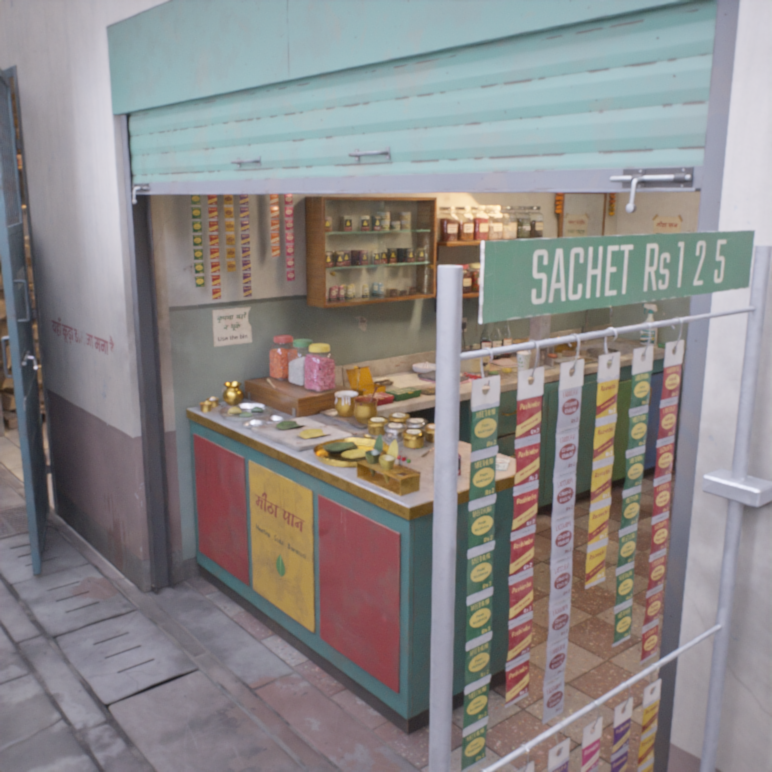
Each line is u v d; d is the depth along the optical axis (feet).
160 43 9.398
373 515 8.863
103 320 12.063
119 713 9.432
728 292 4.490
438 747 3.178
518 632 3.404
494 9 5.504
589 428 15.556
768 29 4.132
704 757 4.844
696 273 3.806
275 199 12.410
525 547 3.346
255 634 11.145
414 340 14.943
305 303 13.263
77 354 13.200
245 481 11.063
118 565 13.072
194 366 12.188
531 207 15.814
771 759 4.681
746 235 4.041
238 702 9.671
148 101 9.858
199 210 11.647
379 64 6.767
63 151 12.385
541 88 5.482
